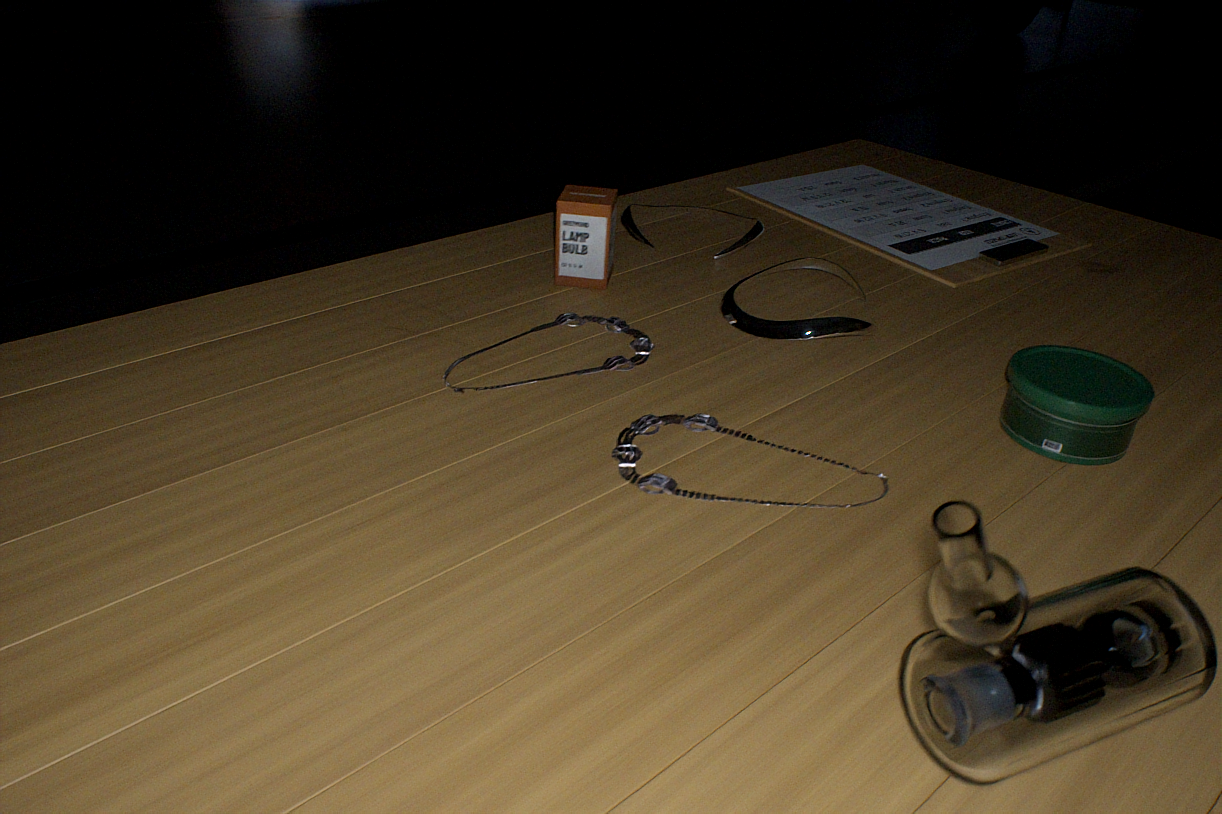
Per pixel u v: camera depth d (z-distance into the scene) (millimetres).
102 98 4609
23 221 3198
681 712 429
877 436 643
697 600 493
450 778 393
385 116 4608
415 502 552
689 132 4662
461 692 432
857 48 6956
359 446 598
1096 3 10123
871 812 390
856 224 997
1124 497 596
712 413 657
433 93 5063
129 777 385
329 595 482
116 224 3221
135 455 577
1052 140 4920
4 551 497
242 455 583
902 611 495
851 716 432
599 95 5232
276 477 565
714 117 4948
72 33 5888
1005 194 1131
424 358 702
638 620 478
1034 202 1111
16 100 4493
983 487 597
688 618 481
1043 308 845
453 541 523
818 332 739
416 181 3786
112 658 438
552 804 385
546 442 614
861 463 613
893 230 987
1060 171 4424
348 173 3826
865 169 1174
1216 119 5562
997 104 5588
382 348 712
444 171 3917
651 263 886
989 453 632
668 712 429
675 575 509
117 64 5239
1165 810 398
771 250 931
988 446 639
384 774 392
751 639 471
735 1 8739
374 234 3271
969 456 627
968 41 7504
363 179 3772
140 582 482
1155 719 441
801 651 466
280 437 602
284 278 811
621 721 423
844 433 644
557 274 824
